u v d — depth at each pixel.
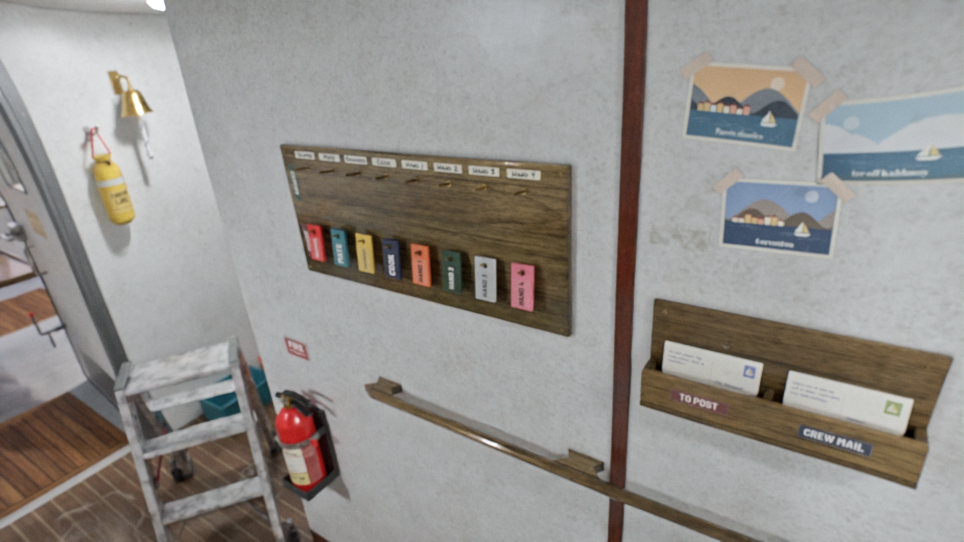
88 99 2.336
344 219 1.291
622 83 0.820
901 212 0.682
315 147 1.252
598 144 0.878
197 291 2.913
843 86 0.666
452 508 1.540
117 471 2.692
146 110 2.370
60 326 3.238
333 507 1.989
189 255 2.841
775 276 0.802
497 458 1.338
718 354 0.890
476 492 1.444
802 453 0.828
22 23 2.139
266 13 1.193
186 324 2.896
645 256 0.908
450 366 1.305
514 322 1.110
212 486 2.553
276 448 2.700
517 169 0.964
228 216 1.614
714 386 0.881
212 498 2.087
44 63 2.198
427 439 1.478
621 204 0.890
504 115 0.955
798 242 0.764
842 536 0.899
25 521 2.464
